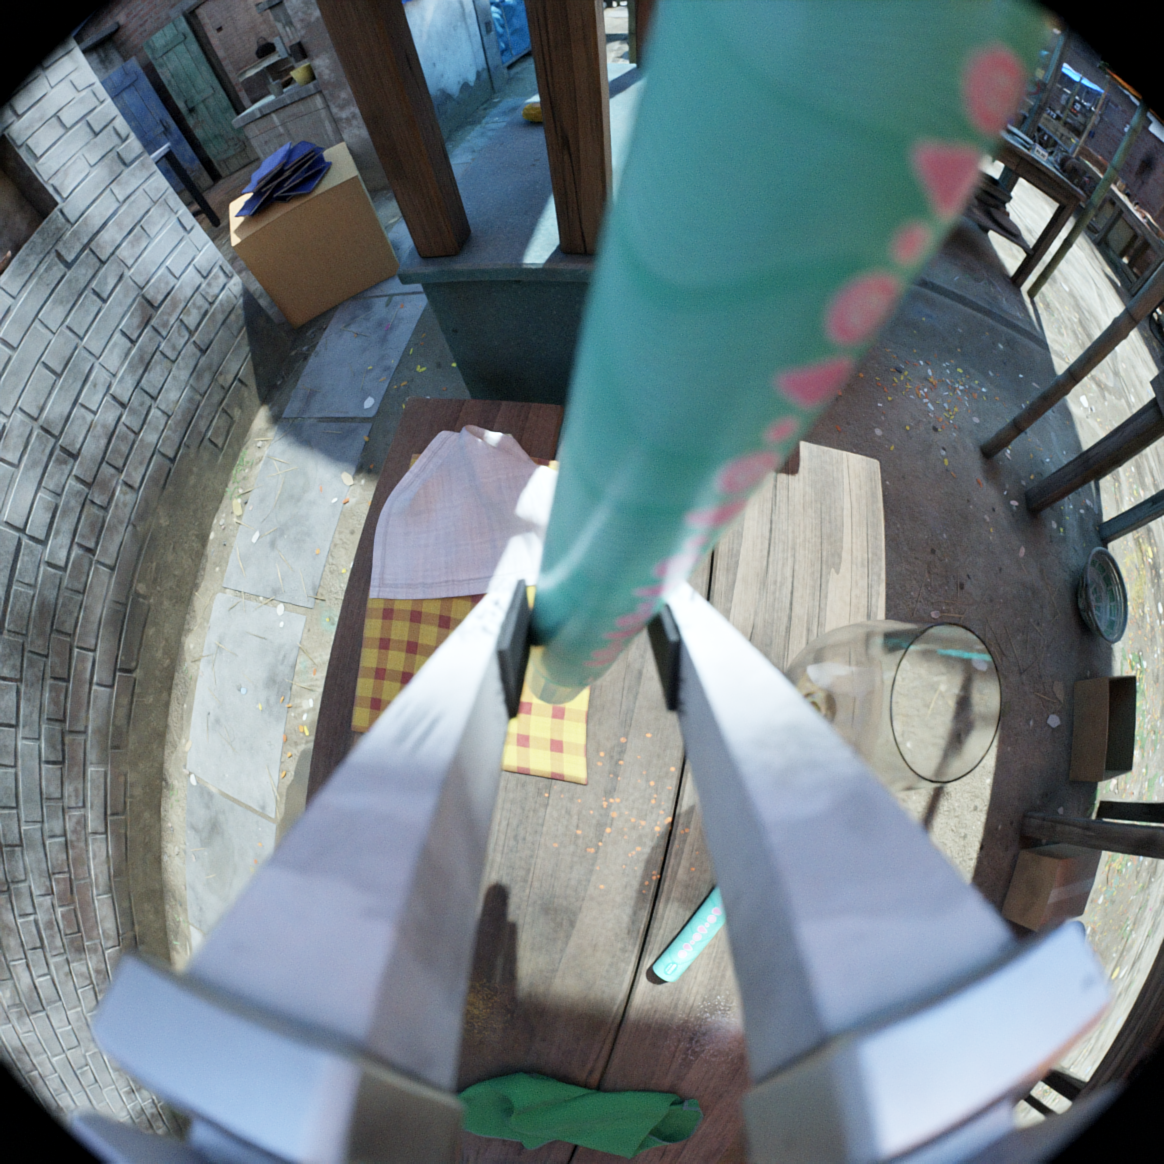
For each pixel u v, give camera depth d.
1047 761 0.904
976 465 1.165
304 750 1.109
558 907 0.318
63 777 0.688
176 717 1.158
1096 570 0.987
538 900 0.321
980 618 1.049
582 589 0.066
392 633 0.382
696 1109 0.228
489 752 0.068
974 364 1.267
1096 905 0.677
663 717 0.351
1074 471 0.855
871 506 0.379
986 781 0.930
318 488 1.304
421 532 0.401
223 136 1.984
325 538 1.258
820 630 0.357
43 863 0.521
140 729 1.027
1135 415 0.551
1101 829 0.534
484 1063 0.275
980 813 0.908
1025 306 1.355
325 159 1.058
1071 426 1.174
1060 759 0.895
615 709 0.355
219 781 1.098
